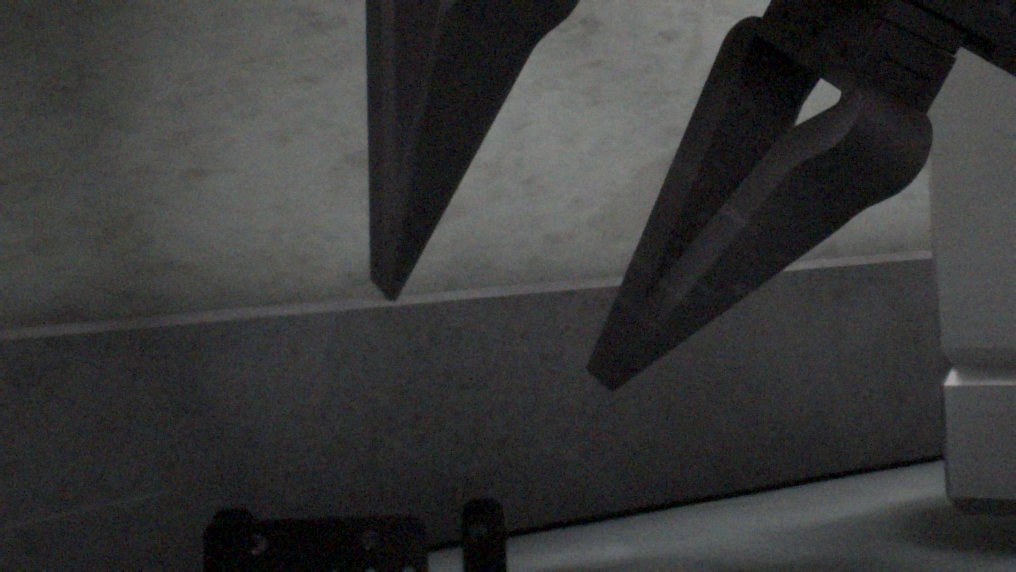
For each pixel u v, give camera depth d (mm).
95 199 664
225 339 669
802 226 581
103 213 665
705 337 798
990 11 587
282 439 680
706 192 597
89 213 662
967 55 658
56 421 631
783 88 609
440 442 719
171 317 659
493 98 542
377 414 703
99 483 639
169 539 652
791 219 579
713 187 598
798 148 576
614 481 766
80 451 635
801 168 574
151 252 675
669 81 820
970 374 659
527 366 744
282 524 558
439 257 746
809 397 831
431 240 744
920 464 870
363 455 699
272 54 708
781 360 823
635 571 657
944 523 717
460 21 532
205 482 661
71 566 631
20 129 649
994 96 654
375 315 705
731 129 601
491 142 763
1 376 621
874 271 859
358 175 726
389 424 706
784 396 823
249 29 703
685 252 585
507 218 766
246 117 700
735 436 805
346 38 727
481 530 727
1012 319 650
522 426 741
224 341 669
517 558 693
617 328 589
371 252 561
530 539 730
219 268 690
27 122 651
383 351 706
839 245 874
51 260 653
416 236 550
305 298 710
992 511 656
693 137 603
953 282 659
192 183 686
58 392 632
